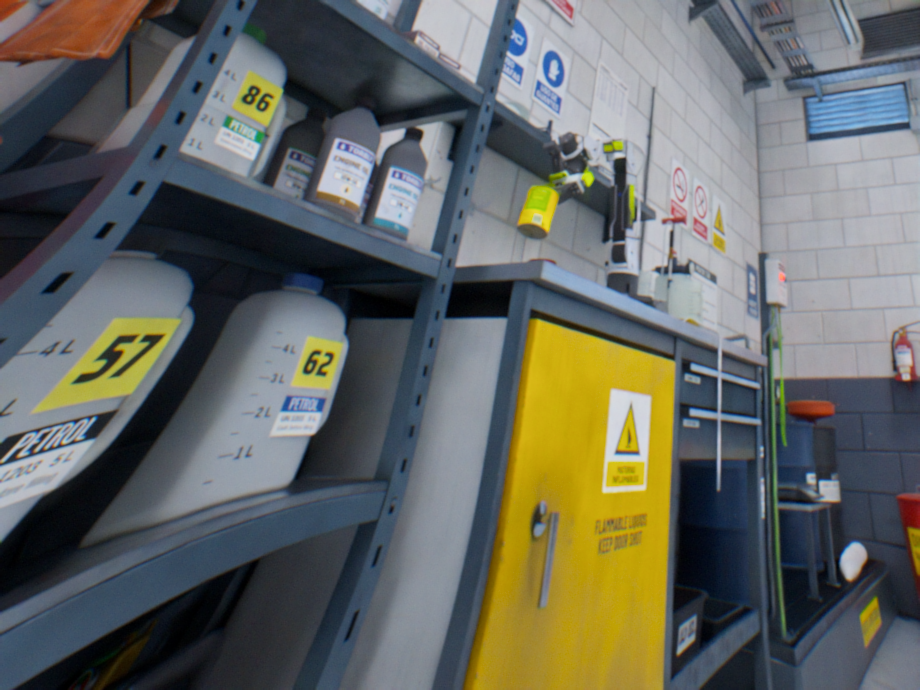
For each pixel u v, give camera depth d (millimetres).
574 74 2645
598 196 2421
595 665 1166
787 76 4947
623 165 1953
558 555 1112
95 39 906
